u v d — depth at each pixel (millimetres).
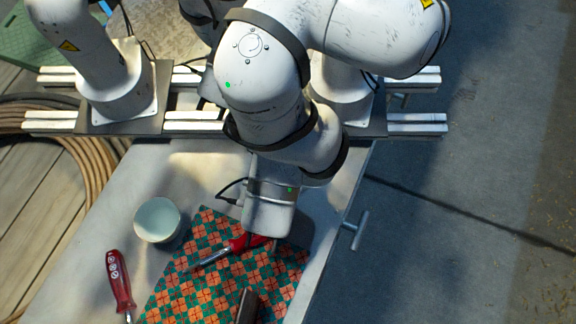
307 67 370
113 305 697
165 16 1144
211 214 749
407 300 1592
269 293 689
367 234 1702
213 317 678
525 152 1812
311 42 371
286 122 405
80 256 734
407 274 1631
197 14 619
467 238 1675
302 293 689
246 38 337
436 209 1730
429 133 760
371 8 334
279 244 721
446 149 1837
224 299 688
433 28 344
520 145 1827
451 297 1588
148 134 775
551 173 1768
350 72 649
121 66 712
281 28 337
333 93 701
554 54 2010
